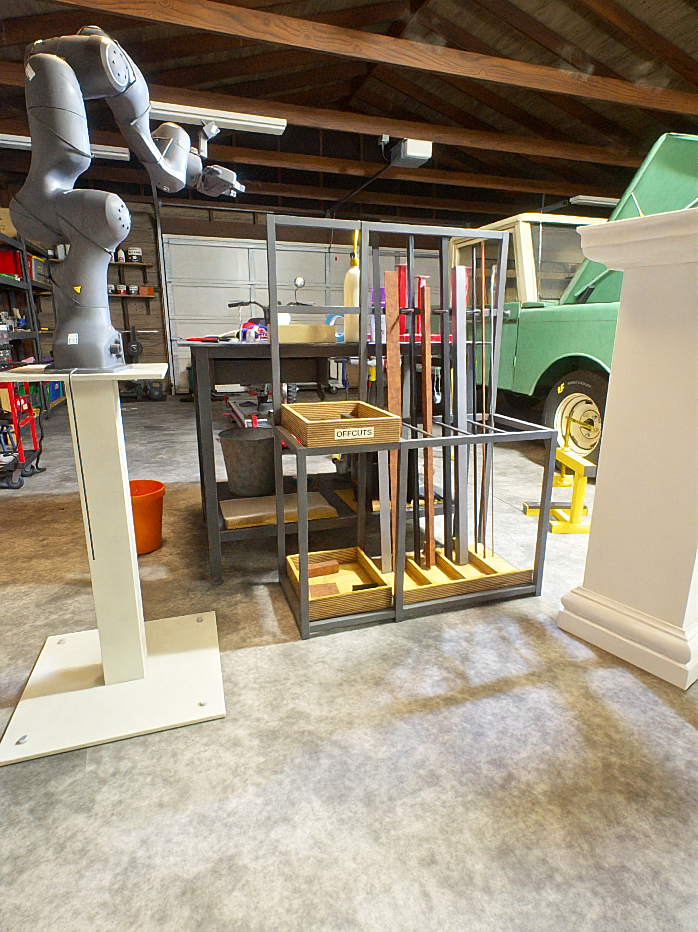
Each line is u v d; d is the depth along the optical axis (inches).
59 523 101.05
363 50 129.63
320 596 69.27
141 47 176.21
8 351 122.64
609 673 57.87
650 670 57.91
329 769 45.10
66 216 43.33
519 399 245.72
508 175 305.04
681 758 46.61
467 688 55.26
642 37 181.96
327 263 302.71
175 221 274.32
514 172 304.95
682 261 49.98
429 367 74.90
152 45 177.04
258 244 289.38
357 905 34.64
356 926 33.45
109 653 53.97
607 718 51.22
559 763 45.90
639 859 37.79
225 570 81.74
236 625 66.68
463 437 63.93
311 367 80.13
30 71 41.04
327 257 301.90
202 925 33.50
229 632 65.15
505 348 152.39
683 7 171.07
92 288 45.63
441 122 279.98
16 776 44.36
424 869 36.92
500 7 187.36
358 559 78.63
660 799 42.56
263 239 290.26
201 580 78.49
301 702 53.07
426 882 36.07
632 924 33.75
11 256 201.95
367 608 66.75
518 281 145.52
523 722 50.59
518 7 189.55
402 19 201.19
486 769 45.20
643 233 50.43
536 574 73.47
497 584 72.61
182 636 63.33
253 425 160.49
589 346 121.46
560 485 105.27
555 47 197.31
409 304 72.49
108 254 45.93
